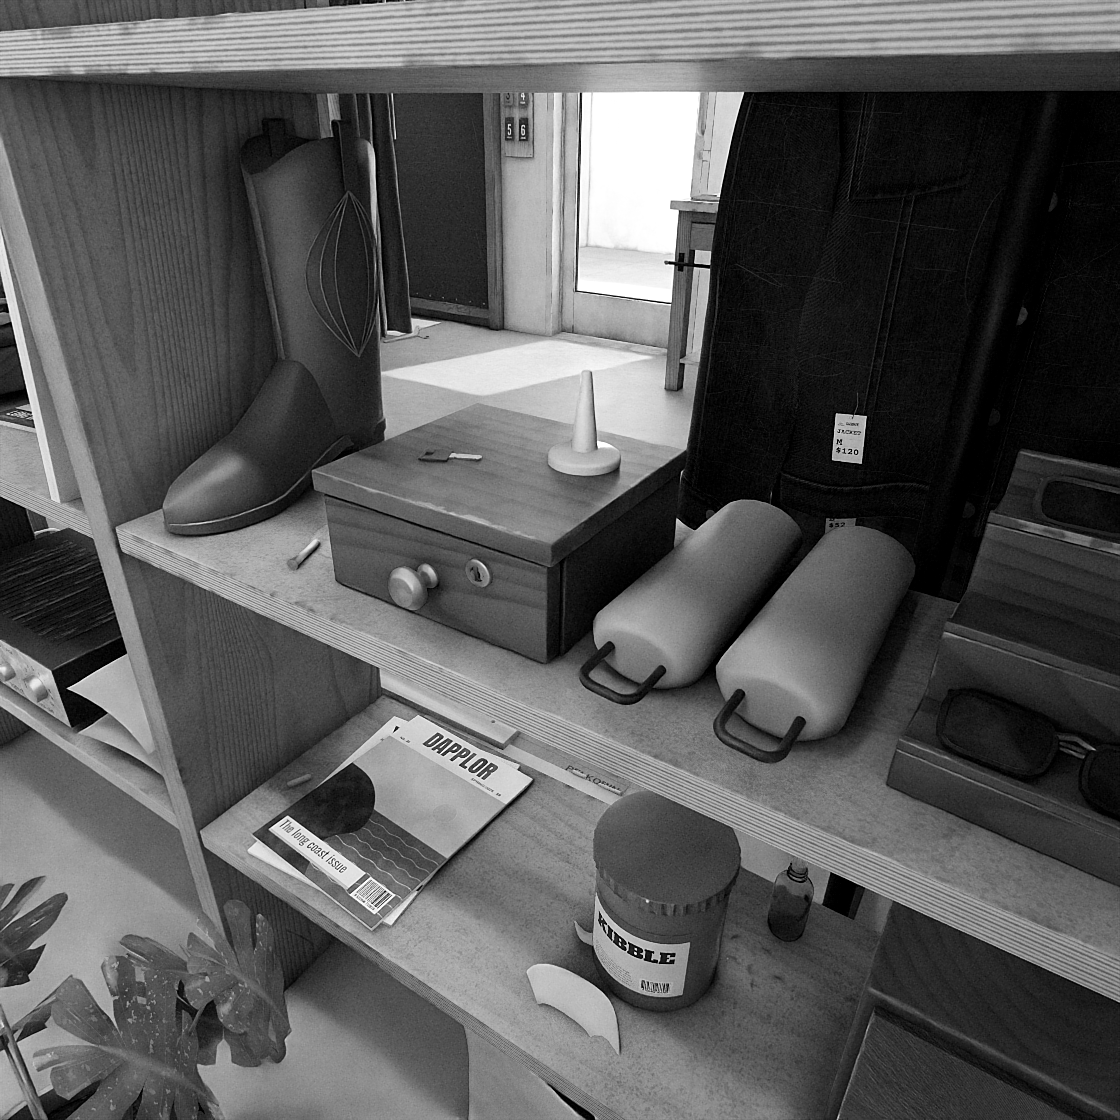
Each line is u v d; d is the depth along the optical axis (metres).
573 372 4.201
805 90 0.560
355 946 0.854
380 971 1.226
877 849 0.440
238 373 0.842
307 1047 1.124
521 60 0.367
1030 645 0.463
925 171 0.687
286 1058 1.110
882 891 0.444
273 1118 1.043
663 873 0.724
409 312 4.165
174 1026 0.713
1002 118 0.651
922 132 0.682
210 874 1.002
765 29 0.310
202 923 0.730
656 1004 0.771
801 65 0.338
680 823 0.776
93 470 0.741
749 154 0.775
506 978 0.805
